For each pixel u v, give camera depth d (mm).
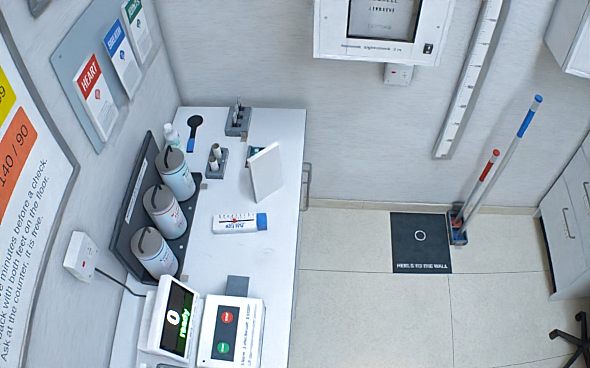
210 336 943
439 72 1350
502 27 1126
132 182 1033
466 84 1348
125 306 1066
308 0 1164
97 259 947
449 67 1325
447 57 1291
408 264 1926
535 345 1633
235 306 989
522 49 1207
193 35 1293
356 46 992
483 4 1079
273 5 1187
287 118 1471
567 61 1004
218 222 1193
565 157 1642
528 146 1614
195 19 1238
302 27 1250
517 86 1348
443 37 938
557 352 1591
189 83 1478
